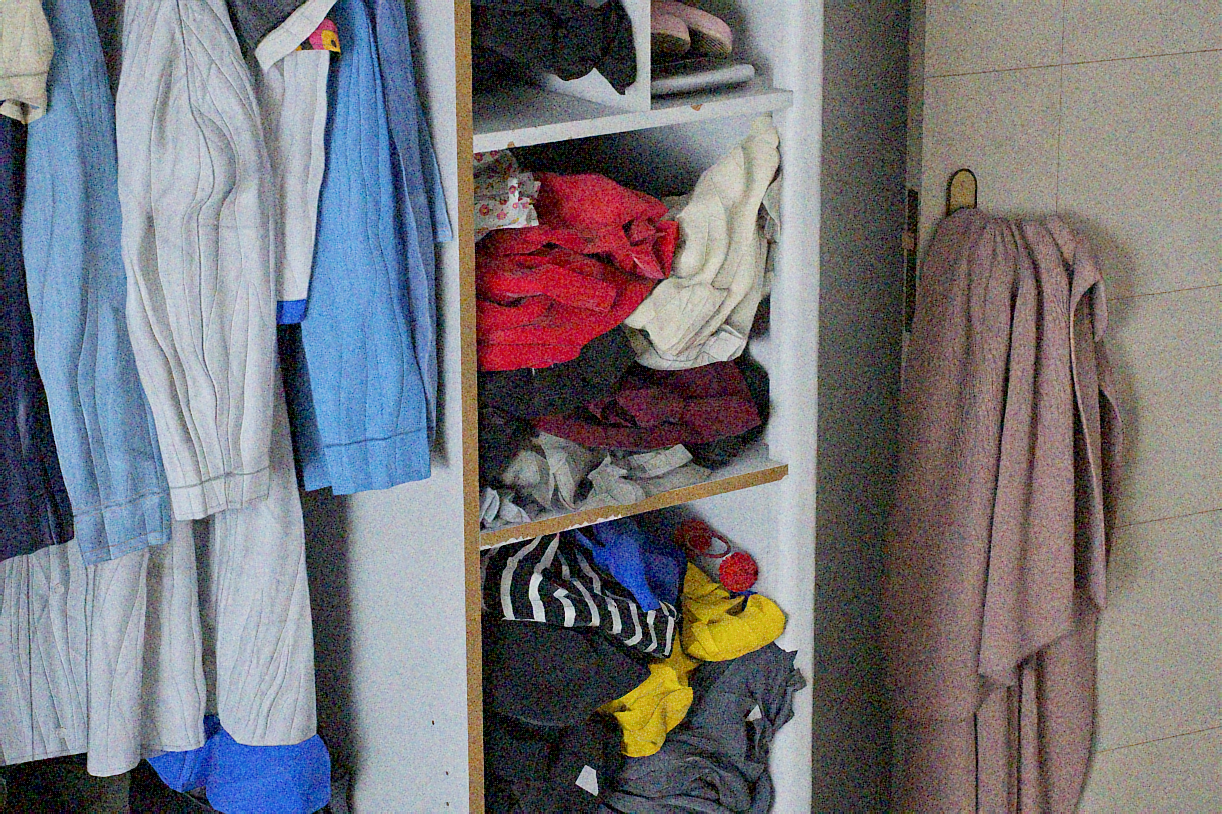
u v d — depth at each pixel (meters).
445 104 2.686
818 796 3.827
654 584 3.047
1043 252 3.507
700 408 2.924
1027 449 3.519
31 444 2.550
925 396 3.527
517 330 2.776
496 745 2.877
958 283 3.493
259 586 2.818
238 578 2.815
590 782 2.934
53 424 2.543
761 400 3.000
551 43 2.705
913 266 3.549
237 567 2.812
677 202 2.957
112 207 2.555
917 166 3.514
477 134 2.695
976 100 3.516
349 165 2.657
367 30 2.656
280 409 2.774
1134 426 3.740
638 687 2.965
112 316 2.559
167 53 2.549
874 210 3.658
